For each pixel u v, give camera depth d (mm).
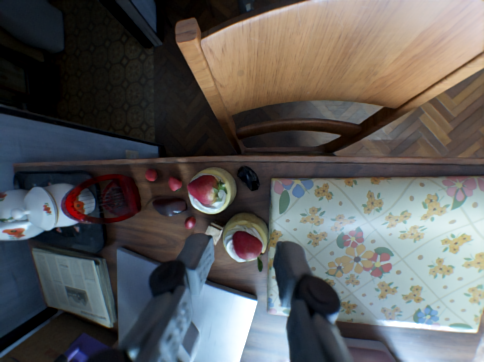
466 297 187
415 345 213
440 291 193
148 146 913
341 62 166
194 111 992
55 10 1060
